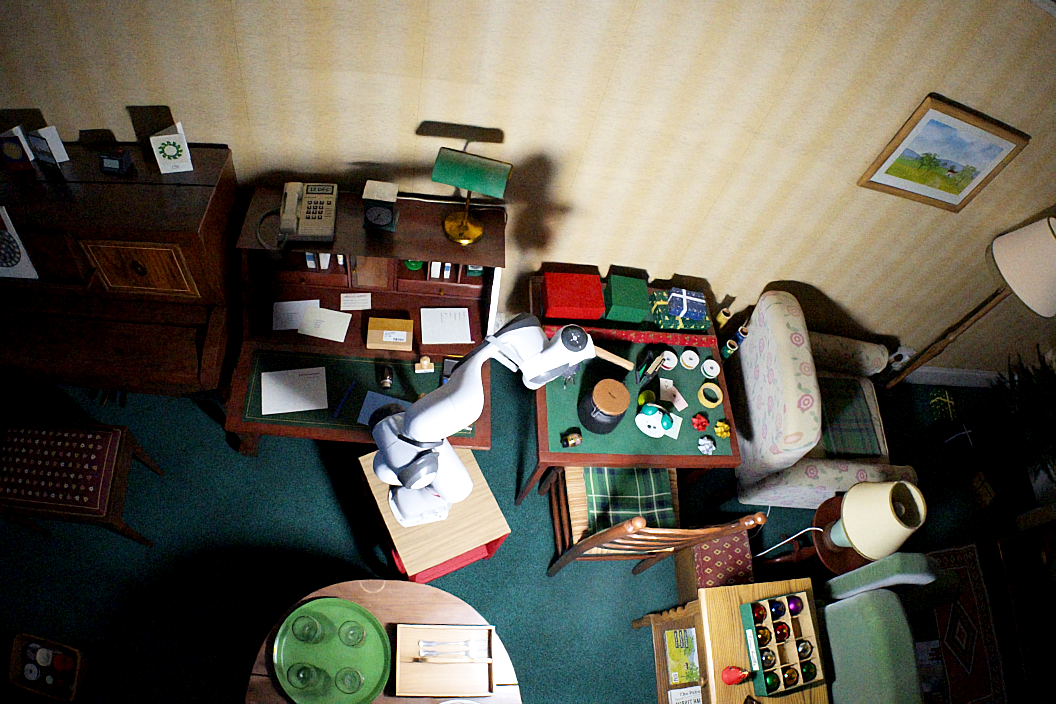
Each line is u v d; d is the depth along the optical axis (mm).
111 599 1942
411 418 1304
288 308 1949
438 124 1719
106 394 2296
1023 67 1419
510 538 2439
